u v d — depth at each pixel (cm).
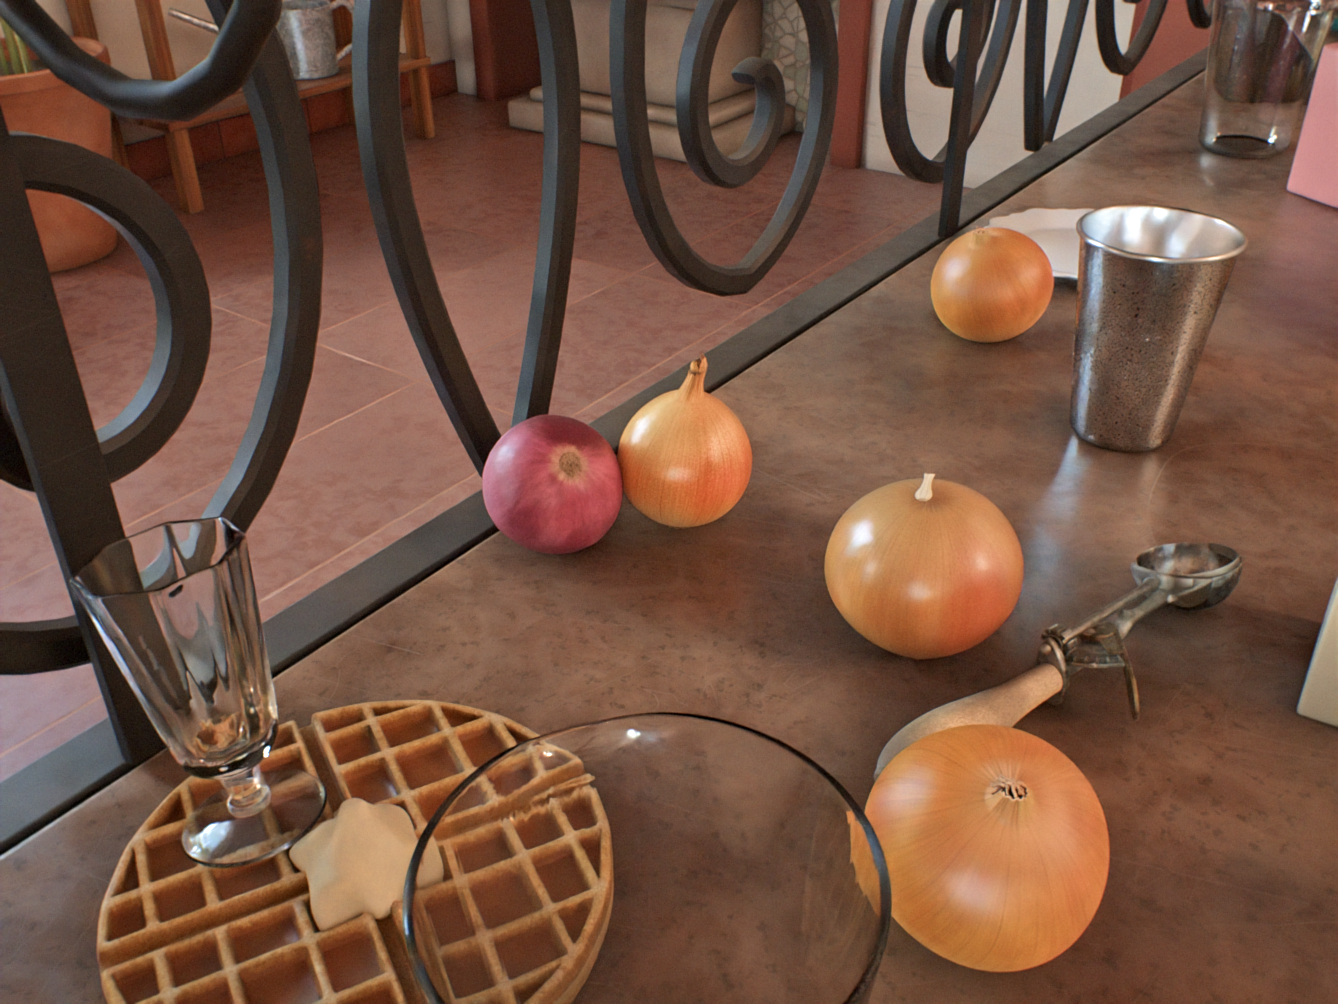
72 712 144.6
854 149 318.6
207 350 49.9
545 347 67.5
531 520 59.0
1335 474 68.6
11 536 177.1
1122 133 127.2
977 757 39.5
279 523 179.1
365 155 54.5
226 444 199.6
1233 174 115.0
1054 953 38.8
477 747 49.2
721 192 306.5
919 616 49.7
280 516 180.7
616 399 211.3
